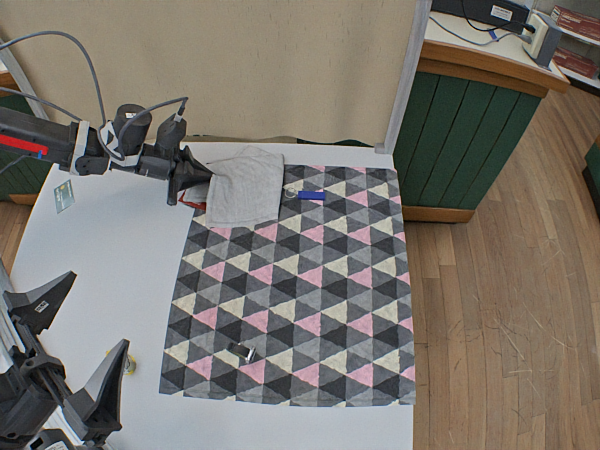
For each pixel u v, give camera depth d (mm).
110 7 451
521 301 1327
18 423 184
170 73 613
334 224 644
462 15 782
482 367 1187
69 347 503
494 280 1381
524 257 1440
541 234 1507
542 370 1154
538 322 1272
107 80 605
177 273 590
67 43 507
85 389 206
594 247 1471
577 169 1773
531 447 973
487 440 1022
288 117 716
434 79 835
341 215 655
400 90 593
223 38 544
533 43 667
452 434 1053
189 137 1049
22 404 187
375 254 614
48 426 393
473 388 1145
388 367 511
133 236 626
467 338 1252
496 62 698
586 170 1696
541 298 1331
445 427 1070
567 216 1573
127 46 534
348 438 457
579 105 2202
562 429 991
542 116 2021
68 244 611
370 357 520
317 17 508
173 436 445
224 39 545
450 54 705
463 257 1438
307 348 527
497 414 1077
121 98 644
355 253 614
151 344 522
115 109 683
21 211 1514
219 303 561
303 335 538
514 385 1135
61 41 497
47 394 205
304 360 517
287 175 702
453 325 1281
